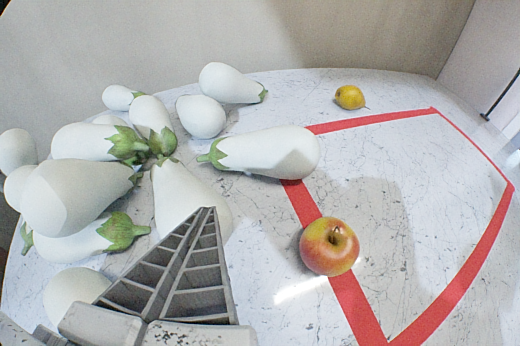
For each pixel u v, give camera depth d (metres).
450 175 0.256
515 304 0.091
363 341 0.120
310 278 0.162
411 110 0.407
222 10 0.359
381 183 0.240
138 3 0.257
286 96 0.396
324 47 0.546
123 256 0.163
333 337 0.126
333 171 0.252
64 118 0.366
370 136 0.311
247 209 0.211
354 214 0.208
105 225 0.137
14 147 0.102
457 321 0.111
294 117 0.338
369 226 0.198
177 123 0.323
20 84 0.194
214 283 0.057
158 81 0.453
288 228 0.197
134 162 0.229
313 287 0.157
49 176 0.076
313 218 0.205
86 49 0.271
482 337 0.086
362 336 0.123
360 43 0.561
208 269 0.053
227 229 0.145
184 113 0.238
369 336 0.122
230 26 0.404
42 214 0.068
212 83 0.246
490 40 0.407
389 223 0.200
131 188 0.196
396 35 0.550
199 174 0.243
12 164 0.104
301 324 0.135
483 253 0.157
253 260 0.173
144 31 0.322
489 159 0.303
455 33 0.556
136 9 0.267
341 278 0.161
